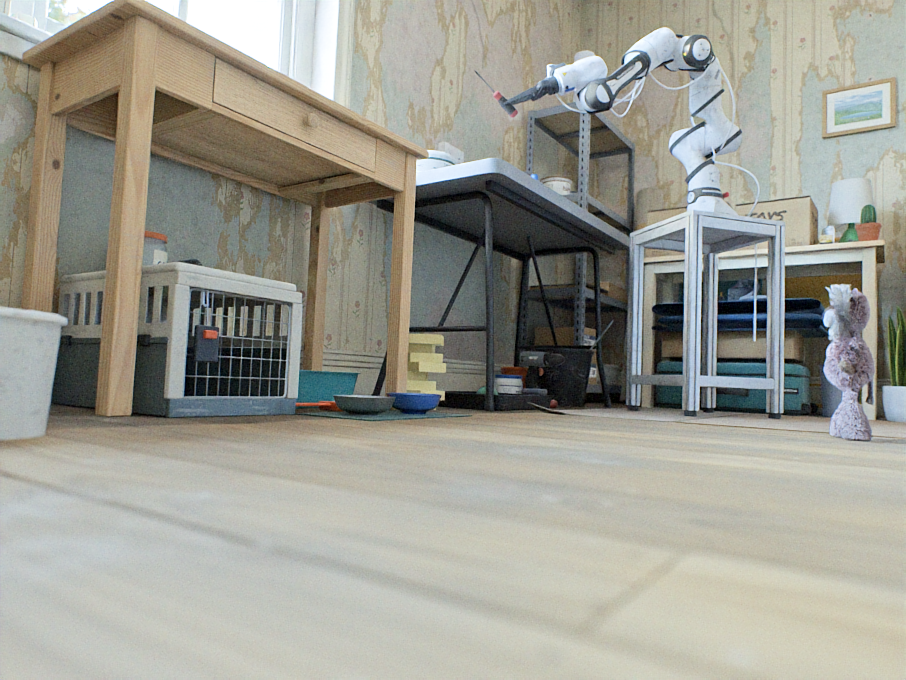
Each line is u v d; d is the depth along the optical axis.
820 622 0.256
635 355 2.464
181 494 0.463
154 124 1.421
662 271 3.114
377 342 2.417
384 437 0.969
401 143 1.798
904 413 2.462
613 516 0.448
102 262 1.573
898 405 2.474
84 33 1.268
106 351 1.159
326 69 2.238
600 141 3.700
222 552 0.319
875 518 0.481
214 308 1.608
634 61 2.176
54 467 0.561
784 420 2.120
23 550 0.309
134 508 0.413
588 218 2.495
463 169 1.994
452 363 2.815
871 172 3.106
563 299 3.537
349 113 1.624
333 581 0.282
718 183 2.368
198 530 0.363
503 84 3.207
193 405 1.214
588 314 3.886
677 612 0.260
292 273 2.073
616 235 2.750
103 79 1.264
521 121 3.363
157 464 0.603
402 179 1.846
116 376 1.155
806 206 2.805
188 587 0.266
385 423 1.266
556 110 3.266
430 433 1.075
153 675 0.189
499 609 0.257
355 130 1.684
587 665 0.207
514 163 3.300
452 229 2.631
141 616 0.233
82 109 1.458
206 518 0.392
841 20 3.228
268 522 0.388
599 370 2.822
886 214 3.059
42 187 1.374
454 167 2.015
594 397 3.801
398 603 0.258
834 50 3.236
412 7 2.596
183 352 1.196
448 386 2.765
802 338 2.989
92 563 0.293
